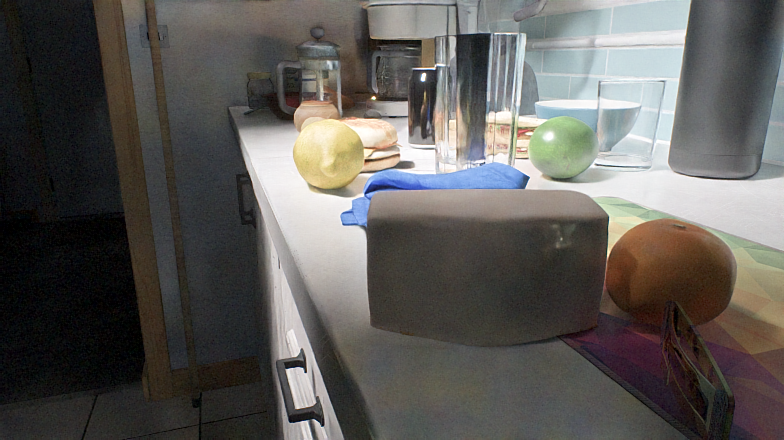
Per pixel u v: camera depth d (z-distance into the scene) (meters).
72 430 1.606
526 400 0.222
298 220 0.469
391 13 1.198
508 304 0.260
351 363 0.249
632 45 0.906
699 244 0.257
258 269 1.287
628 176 0.632
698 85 0.597
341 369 0.249
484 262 0.259
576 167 0.594
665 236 0.264
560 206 0.273
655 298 0.260
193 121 1.565
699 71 0.594
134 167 1.534
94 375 1.881
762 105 0.581
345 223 0.453
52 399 1.748
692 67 0.602
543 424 0.208
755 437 0.200
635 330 0.277
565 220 0.260
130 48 1.469
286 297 0.726
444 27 1.219
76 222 3.605
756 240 0.412
